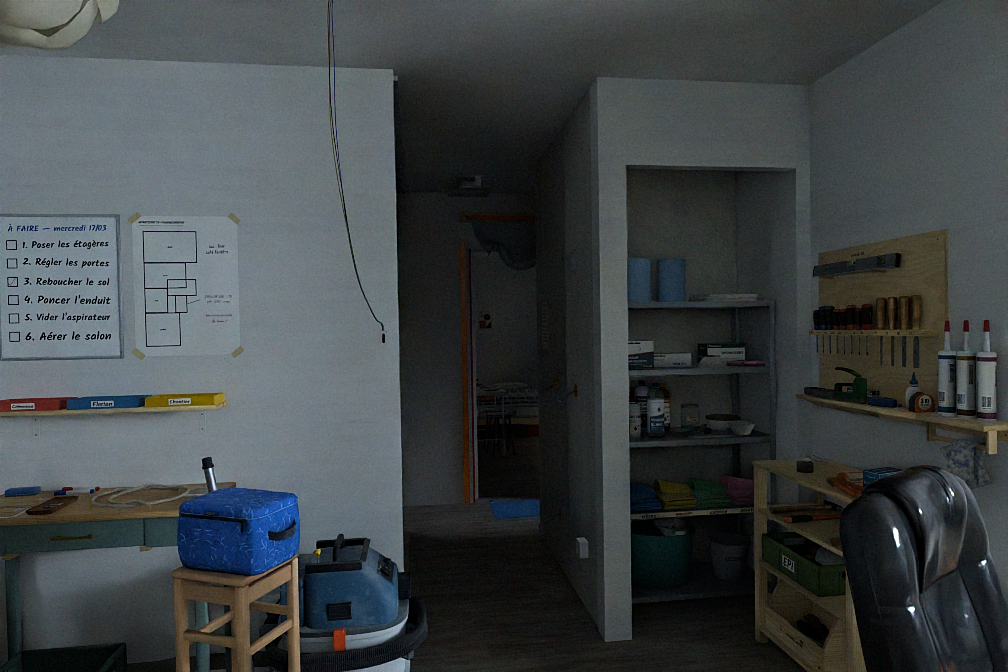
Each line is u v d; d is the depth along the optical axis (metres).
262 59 2.577
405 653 2.260
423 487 5.160
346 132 2.677
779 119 2.940
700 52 2.584
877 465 2.568
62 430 2.548
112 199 2.557
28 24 1.169
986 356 1.980
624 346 2.859
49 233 2.520
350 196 2.684
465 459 5.185
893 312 2.391
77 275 2.536
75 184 2.538
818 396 2.754
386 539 2.731
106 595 2.583
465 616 3.152
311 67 2.652
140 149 2.568
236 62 2.601
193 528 1.857
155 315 2.587
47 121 2.520
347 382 2.697
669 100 2.866
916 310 2.277
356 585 2.266
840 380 2.758
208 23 2.270
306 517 2.684
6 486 2.524
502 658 2.745
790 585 2.584
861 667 2.223
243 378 2.639
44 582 2.550
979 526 1.416
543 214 4.052
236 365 2.634
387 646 2.215
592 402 3.003
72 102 2.531
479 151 3.971
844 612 2.302
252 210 2.631
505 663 2.703
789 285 3.025
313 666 2.171
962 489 1.385
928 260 2.272
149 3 2.125
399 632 2.330
